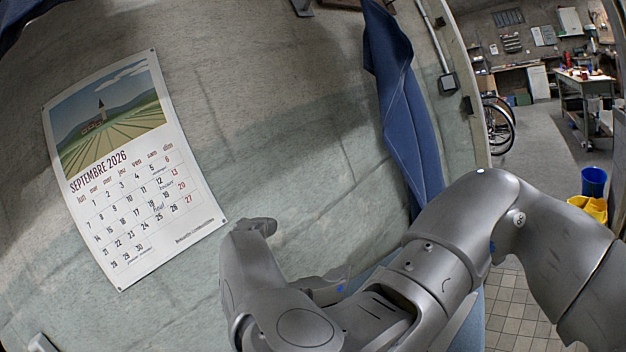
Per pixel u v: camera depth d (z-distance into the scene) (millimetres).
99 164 232
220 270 156
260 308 95
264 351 68
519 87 3350
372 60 559
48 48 126
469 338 200
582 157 1094
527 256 90
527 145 1933
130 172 268
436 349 212
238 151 396
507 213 111
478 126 822
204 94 354
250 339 74
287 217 454
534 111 2636
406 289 100
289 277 450
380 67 518
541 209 89
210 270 348
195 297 323
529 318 566
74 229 195
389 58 512
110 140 244
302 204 478
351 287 414
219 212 363
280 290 111
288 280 448
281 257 441
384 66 514
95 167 227
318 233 505
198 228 337
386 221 679
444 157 1026
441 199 147
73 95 189
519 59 3041
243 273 125
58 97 167
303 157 483
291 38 474
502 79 3611
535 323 515
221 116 376
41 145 151
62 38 146
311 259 490
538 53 2588
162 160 304
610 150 763
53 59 143
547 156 1524
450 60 781
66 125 185
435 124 968
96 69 217
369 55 557
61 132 179
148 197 286
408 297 96
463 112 855
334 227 537
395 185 718
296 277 462
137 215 272
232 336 92
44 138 155
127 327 227
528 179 1465
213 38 358
